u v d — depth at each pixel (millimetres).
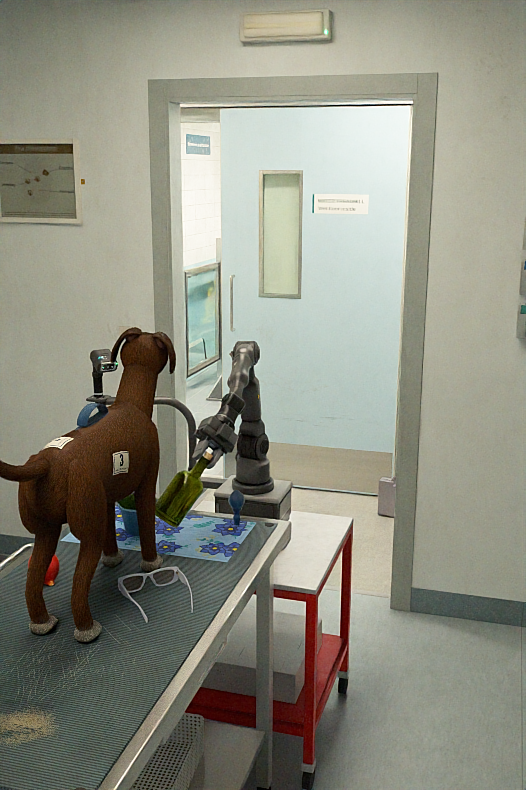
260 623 2402
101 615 1865
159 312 3594
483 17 3000
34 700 1565
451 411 3369
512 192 3113
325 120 4460
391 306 4602
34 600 1734
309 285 4695
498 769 2665
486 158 3109
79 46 3417
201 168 7512
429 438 3419
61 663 1683
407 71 3110
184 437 3817
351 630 3468
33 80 3503
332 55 3166
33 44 3466
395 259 4536
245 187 4659
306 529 2800
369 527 4472
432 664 3231
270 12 3137
